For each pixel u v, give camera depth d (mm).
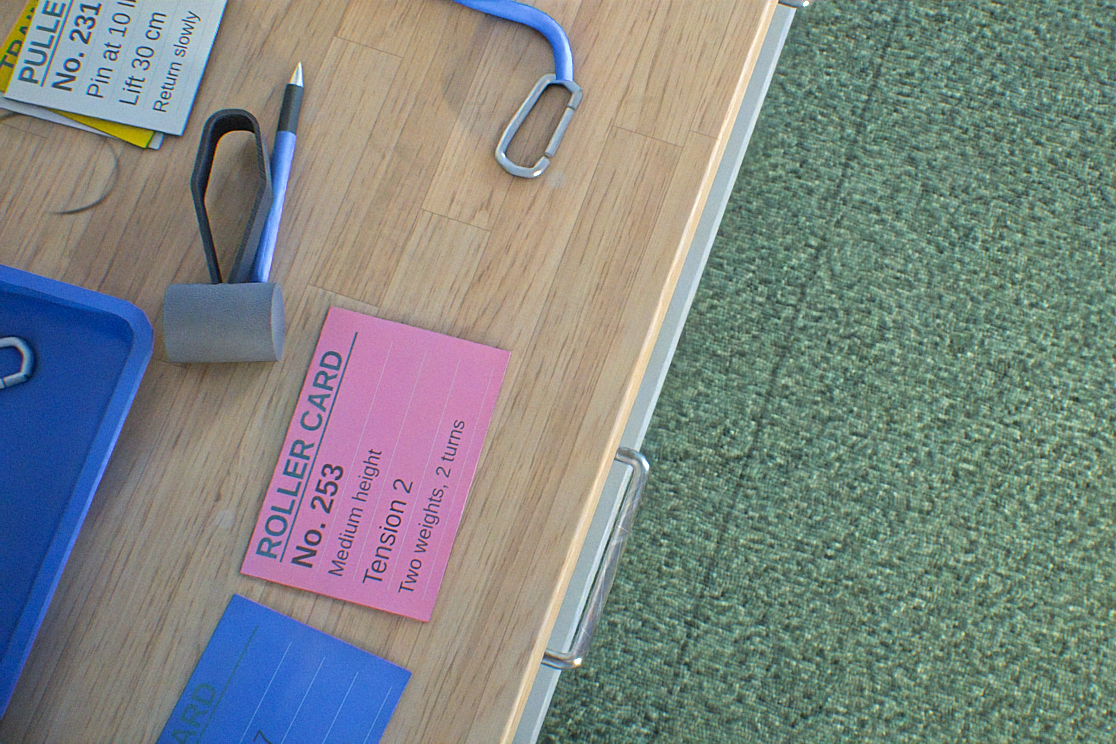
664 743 1831
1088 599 1878
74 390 1093
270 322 1068
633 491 1210
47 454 1082
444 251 1126
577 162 1144
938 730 1838
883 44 2059
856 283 1976
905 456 1920
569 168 1143
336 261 1123
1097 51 2059
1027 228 1996
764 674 1852
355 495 1079
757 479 1911
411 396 1097
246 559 1067
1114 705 1847
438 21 1171
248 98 1154
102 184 1136
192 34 1161
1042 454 1922
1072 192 2009
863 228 1994
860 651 1860
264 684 1046
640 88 1159
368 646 1055
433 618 1060
